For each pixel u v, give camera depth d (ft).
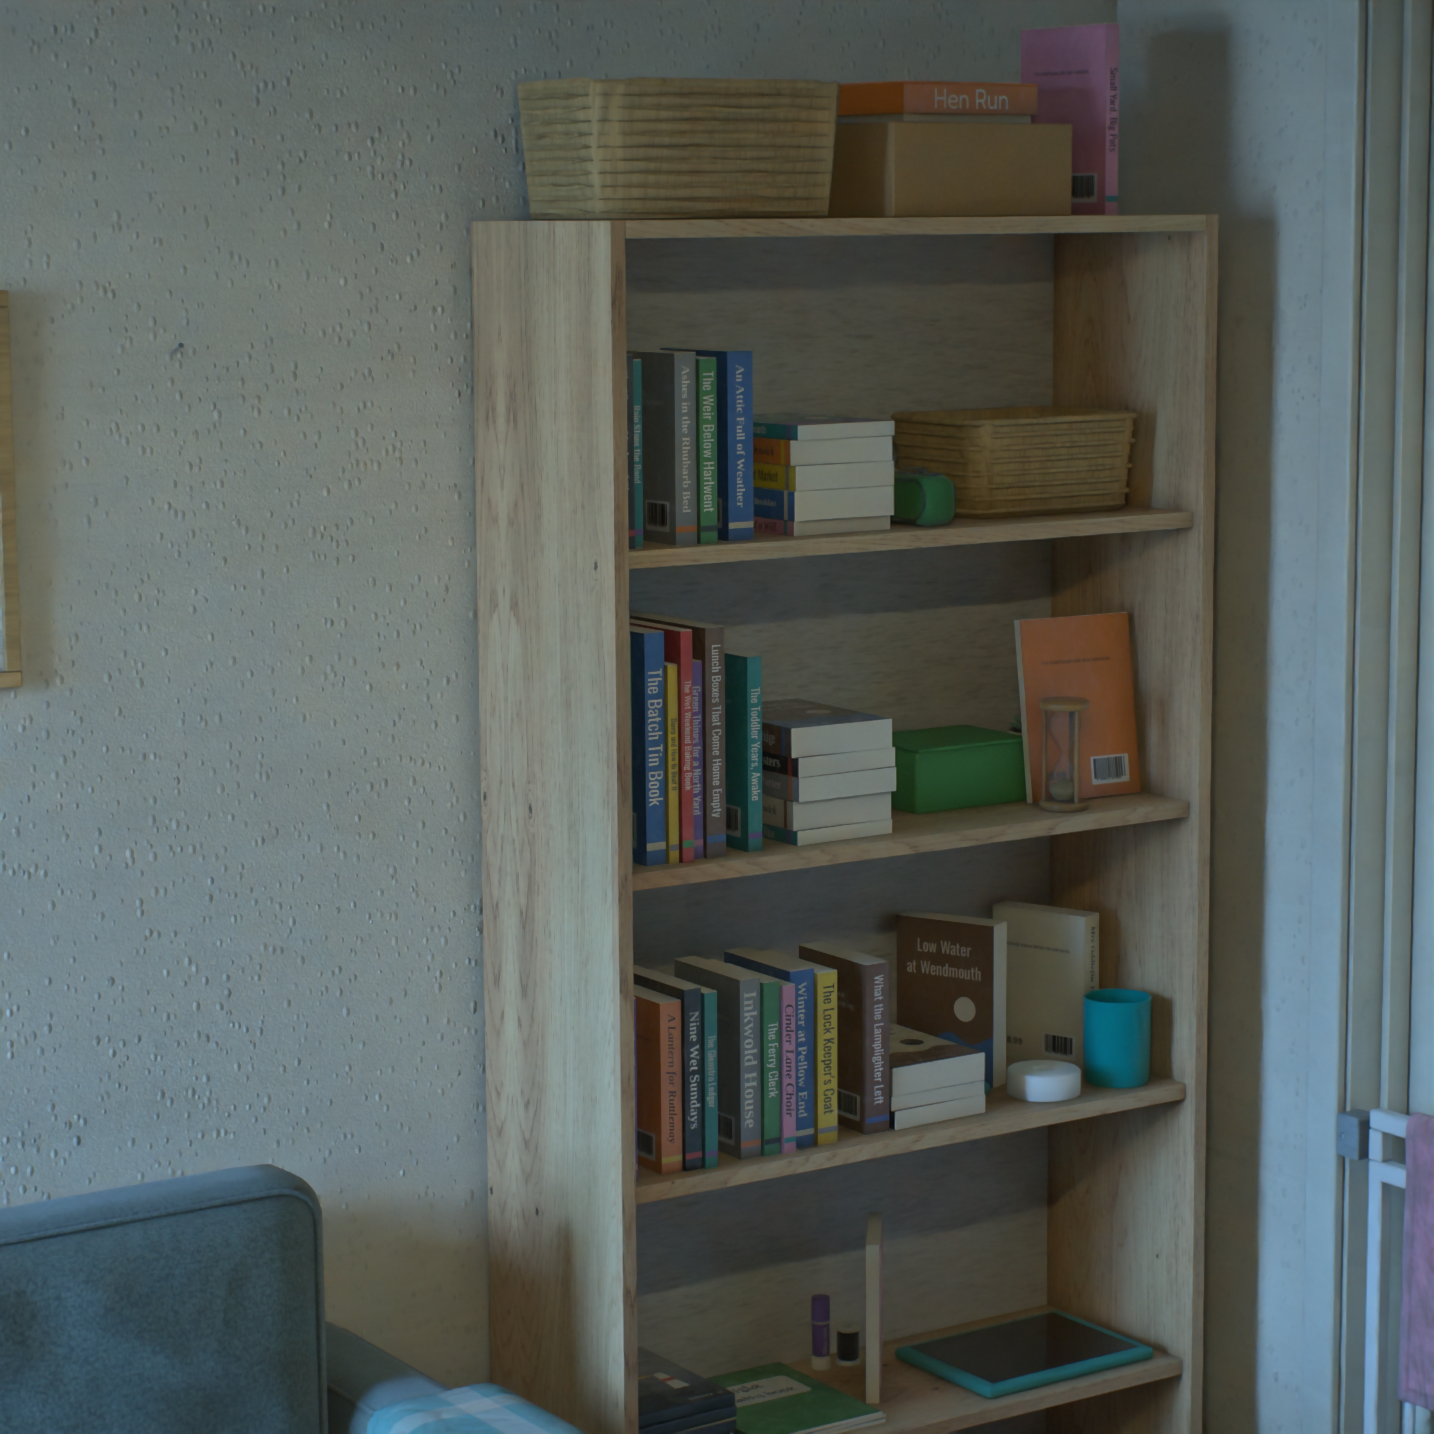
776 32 12.640
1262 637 13.122
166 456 11.502
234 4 11.445
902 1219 13.508
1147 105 13.406
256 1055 11.955
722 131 11.509
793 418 12.287
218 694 11.711
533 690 11.888
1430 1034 12.938
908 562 13.144
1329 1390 13.104
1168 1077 13.213
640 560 11.489
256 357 11.641
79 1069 11.592
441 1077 12.378
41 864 11.428
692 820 11.792
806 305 12.743
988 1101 12.885
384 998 12.210
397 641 12.069
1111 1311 13.628
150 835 11.634
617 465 11.337
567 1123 11.953
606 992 11.655
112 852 11.564
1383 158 12.471
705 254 12.473
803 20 12.699
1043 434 12.613
